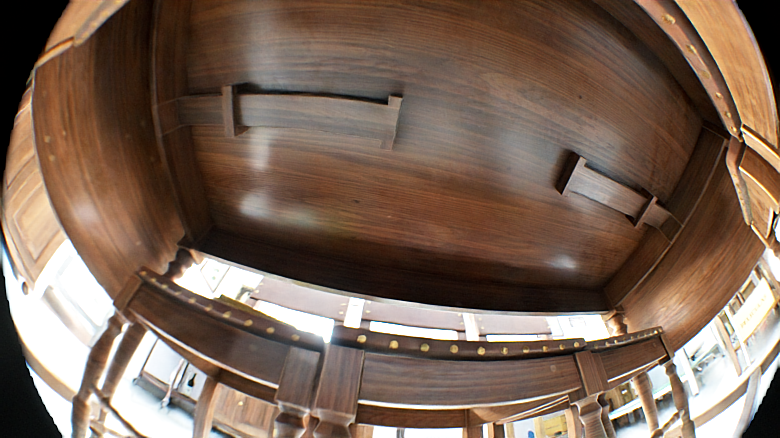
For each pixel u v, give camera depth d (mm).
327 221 506
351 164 424
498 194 445
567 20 227
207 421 324
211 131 375
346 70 321
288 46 289
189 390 1171
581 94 304
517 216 474
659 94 250
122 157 230
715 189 244
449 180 435
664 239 402
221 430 1201
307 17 260
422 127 377
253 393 440
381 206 477
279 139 394
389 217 492
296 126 347
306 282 494
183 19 197
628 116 304
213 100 306
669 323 352
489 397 213
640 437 464
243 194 471
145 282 248
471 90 332
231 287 2551
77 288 886
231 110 308
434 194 454
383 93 345
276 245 558
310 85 335
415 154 408
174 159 337
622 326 499
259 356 233
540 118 346
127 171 253
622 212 443
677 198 361
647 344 292
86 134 121
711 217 261
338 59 309
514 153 392
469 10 250
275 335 263
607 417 184
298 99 319
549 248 525
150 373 954
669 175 356
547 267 567
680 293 342
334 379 201
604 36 223
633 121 307
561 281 603
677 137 290
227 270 2409
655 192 393
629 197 380
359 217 496
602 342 294
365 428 1396
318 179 445
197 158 412
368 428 1400
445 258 555
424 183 441
